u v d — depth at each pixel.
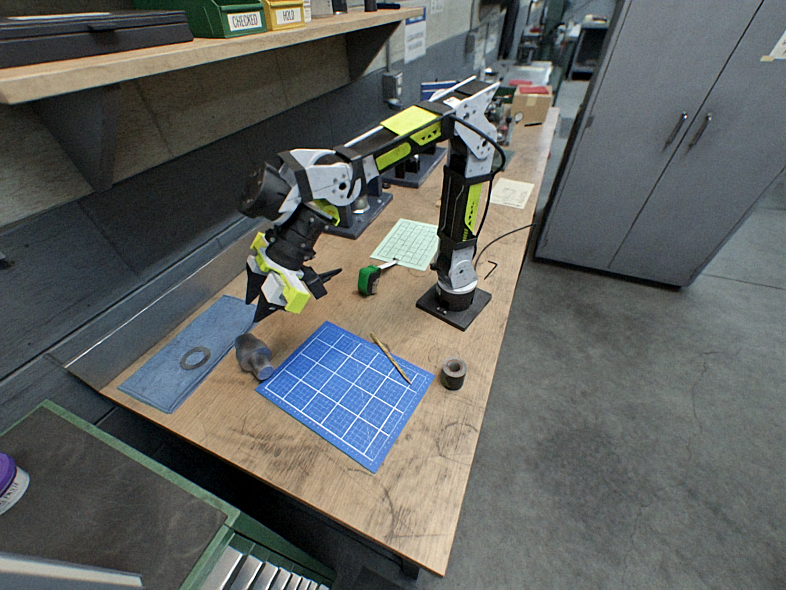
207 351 0.713
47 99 0.462
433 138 0.455
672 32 1.349
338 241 1.021
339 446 0.562
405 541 0.467
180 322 0.780
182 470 0.952
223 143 0.795
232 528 0.447
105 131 0.465
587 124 1.657
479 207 1.154
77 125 0.475
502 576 1.117
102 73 0.374
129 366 0.697
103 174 0.544
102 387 0.658
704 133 1.513
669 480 1.318
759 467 1.347
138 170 0.642
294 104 0.977
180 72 0.666
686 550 1.159
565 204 1.963
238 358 0.650
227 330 0.758
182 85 0.676
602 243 2.032
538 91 1.815
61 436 0.533
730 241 2.477
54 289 0.572
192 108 0.706
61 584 0.304
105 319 0.658
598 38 6.341
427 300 0.799
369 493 0.512
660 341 1.817
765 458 1.372
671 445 1.415
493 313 0.783
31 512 0.457
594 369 1.697
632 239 1.946
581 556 1.152
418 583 1.103
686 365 1.702
